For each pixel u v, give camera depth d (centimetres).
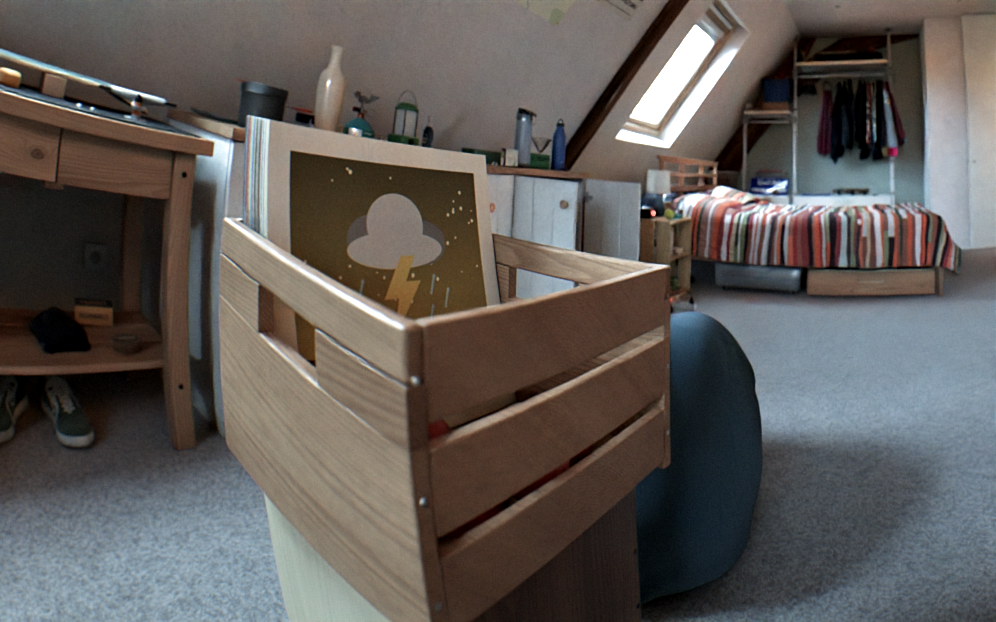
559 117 299.4
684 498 65.3
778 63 646.1
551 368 33.3
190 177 71.1
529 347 31.6
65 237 59.9
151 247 81.2
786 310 291.4
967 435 125.7
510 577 23.1
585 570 34.0
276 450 22.7
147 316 75.1
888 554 76.7
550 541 27.9
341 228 39.2
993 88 539.0
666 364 50.2
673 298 290.0
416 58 183.7
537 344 32.5
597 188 255.1
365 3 151.3
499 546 23.4
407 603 16.9
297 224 34.6
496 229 182.5
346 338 23.2
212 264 74.4
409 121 154.9
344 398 22.1
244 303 27.7
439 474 21.3
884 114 585.8
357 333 23.1
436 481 20.9
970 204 508.6
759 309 292.9
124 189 54.6
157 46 86.4
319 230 36.7
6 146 29.1
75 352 36.4
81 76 55.6
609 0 282.2
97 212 73.1
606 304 41.7
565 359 35.1
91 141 48.6
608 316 41.7
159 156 64.6
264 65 122.9
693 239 343.7
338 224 39.0
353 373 22.4
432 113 205.3
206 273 74.1
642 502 62.4
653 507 62.5
